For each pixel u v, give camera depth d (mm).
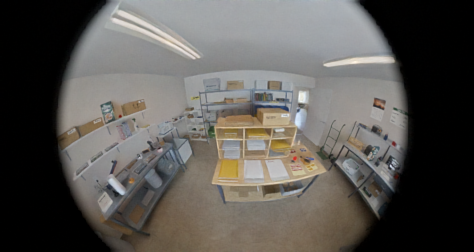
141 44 394
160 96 1725
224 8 303
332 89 1565
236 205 1126
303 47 697
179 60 1145
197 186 1474
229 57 1377
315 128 2398
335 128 1590
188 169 1896
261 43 839
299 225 575
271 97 2394
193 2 203
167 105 2008
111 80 499
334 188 840
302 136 3000
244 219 882
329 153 1732
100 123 361
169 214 812
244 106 2909
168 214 806
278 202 1064
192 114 2990
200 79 2651
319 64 1032
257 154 1148
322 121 2050
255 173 868
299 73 2119
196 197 1239
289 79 2395
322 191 931
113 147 533
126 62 501
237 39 773
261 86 2230
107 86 456
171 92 2119
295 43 669
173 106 2260
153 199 804
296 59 1152
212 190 1413
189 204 1084
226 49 1040
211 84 2313
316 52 689
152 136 1512
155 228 484
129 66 623
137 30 187
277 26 461
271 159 1085
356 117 878
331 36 279
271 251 342
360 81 600
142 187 925
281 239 472
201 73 2448
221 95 2825
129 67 645
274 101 2343
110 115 529
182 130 2727
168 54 830
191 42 715
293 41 640
